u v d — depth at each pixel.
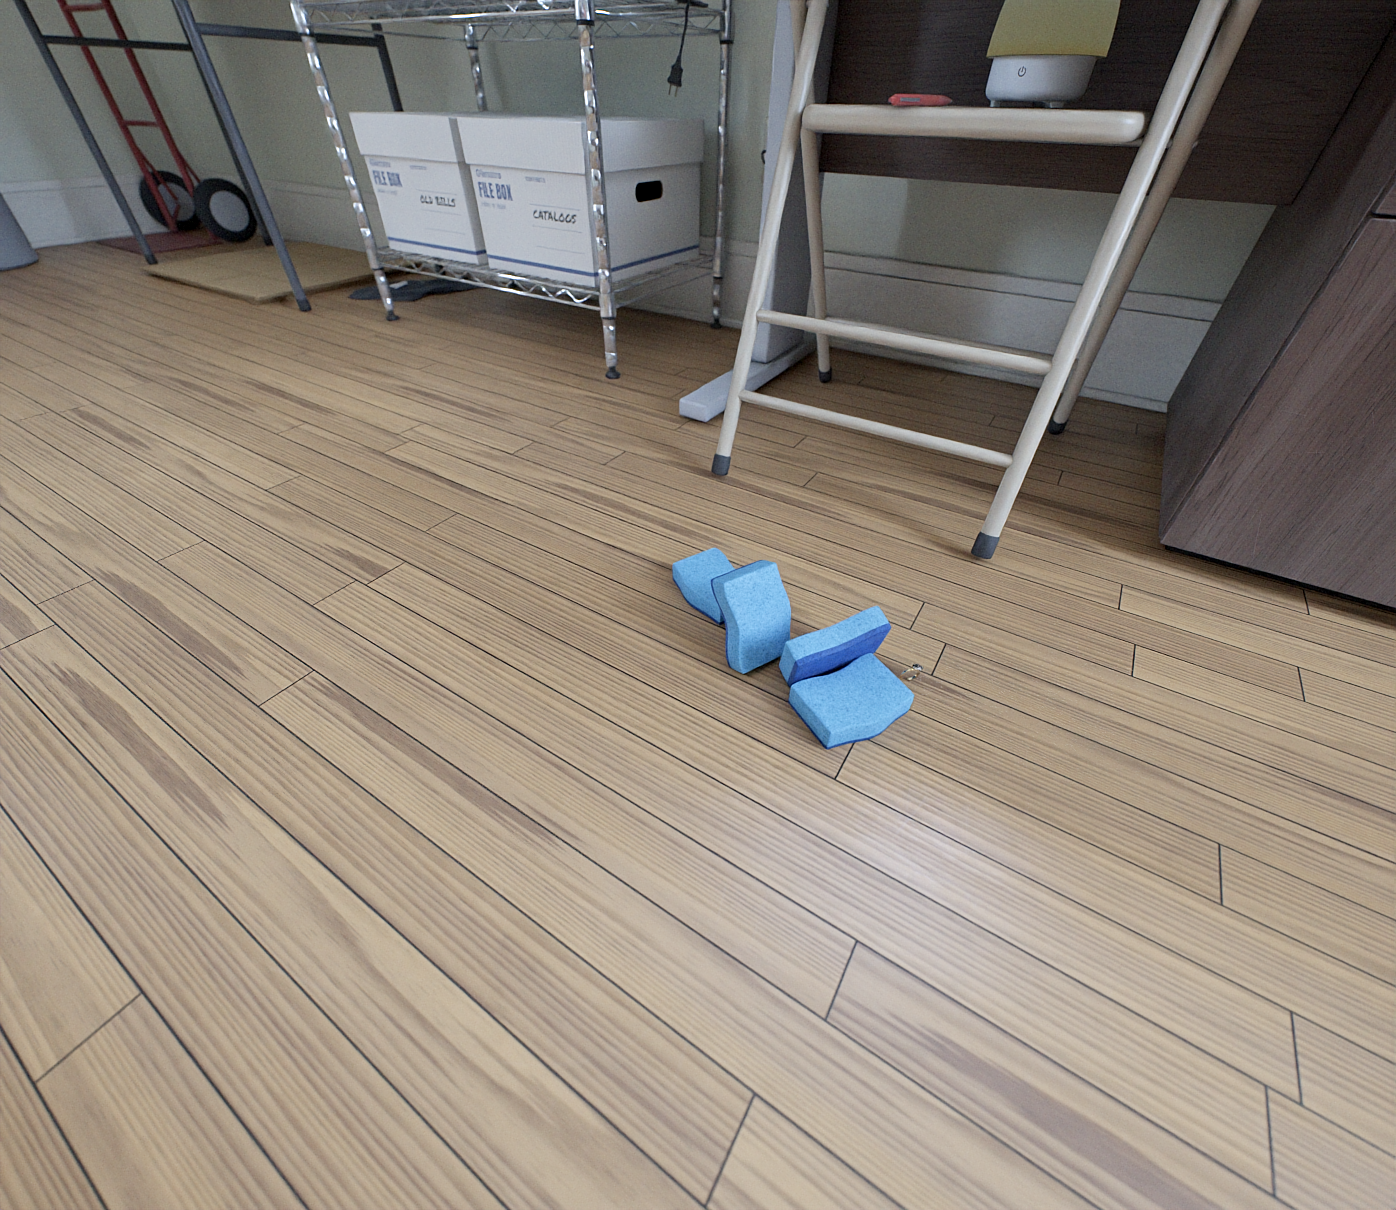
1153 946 0.415
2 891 0.431
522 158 1.086
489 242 1.242
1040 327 1.171
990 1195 0.319
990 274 1.171
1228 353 0.797
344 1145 0.330
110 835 0.465
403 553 0.754
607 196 1.102
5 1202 0.312
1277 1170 0.328
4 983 0.387
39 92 2.019
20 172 2.046
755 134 1.268
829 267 1.325
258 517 0.812
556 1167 0.325
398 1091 0.348
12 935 0.409
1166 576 0.740
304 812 0.482
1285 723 0.566
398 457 0.951
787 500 0.867
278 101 1.965
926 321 1.274
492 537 0.784
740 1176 0.323
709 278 1.482
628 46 1.306
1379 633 0.666
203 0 1.897
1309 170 0.775
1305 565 0.672
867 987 0.393
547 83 1.448
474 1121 0.339
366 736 0.539
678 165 1.229
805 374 1.264
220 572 0.719
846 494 0.882
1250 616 0.685
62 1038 0.365
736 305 1.484
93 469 0.907
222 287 1.644
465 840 0.466
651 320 1.551
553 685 0.589
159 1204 0.312
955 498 0.878
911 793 0.503
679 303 1.565
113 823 0.472
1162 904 0.436
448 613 0.668
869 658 0.587
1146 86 0.811
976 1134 0.338
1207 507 0.692
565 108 1.458
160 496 0.850
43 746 0.526
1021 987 0.394
